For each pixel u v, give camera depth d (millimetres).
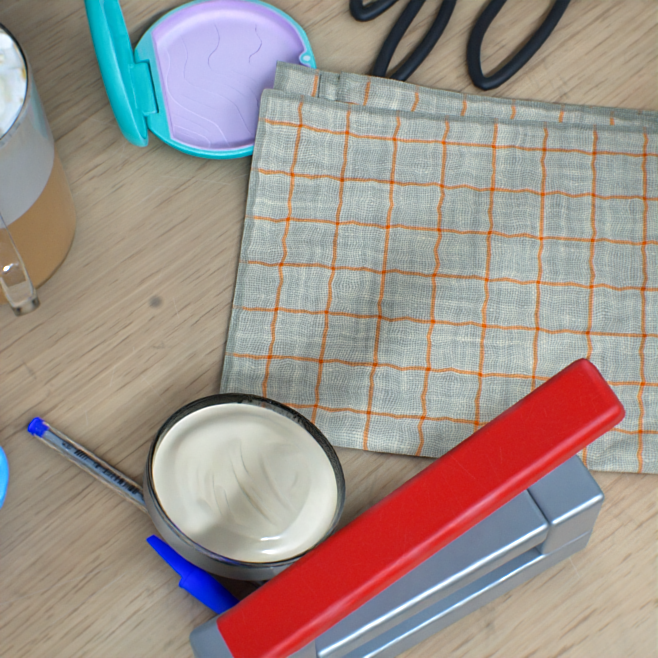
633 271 713
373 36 774
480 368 694
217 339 707
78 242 728
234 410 659
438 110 752
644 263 715
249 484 631
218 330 708
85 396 696
